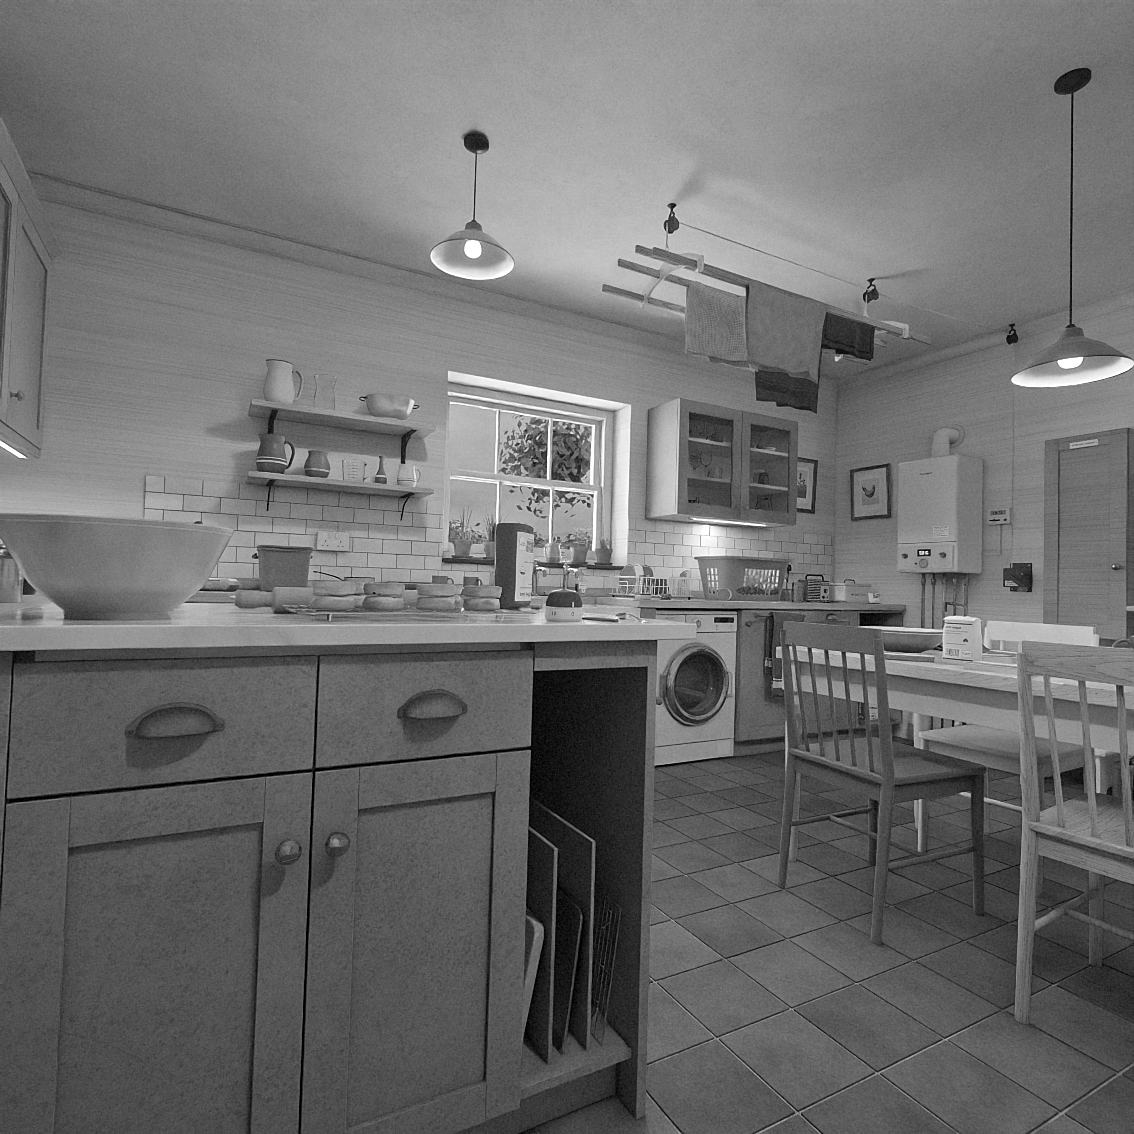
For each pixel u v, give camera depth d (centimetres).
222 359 310.3
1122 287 343.1
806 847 253.4
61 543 84.6
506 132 238.9
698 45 198.1
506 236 310.5
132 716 85.1
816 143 239.9
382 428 332.5
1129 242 299.9
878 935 184.9
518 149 248.0
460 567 363.9
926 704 197.8
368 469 341.9
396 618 114.9
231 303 312.4
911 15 185.7
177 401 301.4
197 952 89.0
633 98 220.4
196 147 252.3
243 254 315.1
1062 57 198.6
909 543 424.2
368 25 194.4
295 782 94.3
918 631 219.6
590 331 405.8
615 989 129.0
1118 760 323.1
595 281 353.8
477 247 241.3
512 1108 109.7
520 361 383.9
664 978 166.3
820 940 186.1
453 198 281.0
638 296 294.1
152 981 86.5
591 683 141.6
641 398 424.5
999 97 215.2
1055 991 165.1
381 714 100.2
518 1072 110.3
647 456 424.8
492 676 108.9
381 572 343.9
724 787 327.2
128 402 292.5
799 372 293.4
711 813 288.7
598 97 220.4
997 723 179.9
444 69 210.3
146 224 296.1
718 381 455.5
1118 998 163.0
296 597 120.2
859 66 204.2
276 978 92.9
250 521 314.3
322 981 95.8
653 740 124.2
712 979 166.0
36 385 239.1
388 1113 100.8
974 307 372.0
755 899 209.6
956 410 429.3
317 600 101.3
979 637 199.0
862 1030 148.3
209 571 100.2
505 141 243.7
